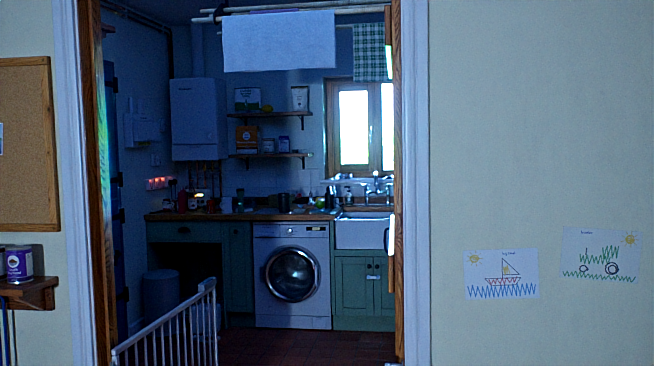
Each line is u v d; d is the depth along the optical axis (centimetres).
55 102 178.6
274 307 426.9
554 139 154.9
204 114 453.5
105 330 188.4
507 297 160.4
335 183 469.3
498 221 159.2
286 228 419.8
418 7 156.1
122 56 403.6
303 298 417.7
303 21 282.9
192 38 460.9
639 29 149.0
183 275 495.8
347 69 460.4
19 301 173.0
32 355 187.7
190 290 495.9
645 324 155.0
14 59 177.4
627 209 153.3
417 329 164.3
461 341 163.7
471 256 161.1
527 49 154.0
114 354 187.3
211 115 452.6
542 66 153.8
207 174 487.1
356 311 413.3
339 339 404.5
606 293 156.0
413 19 156.8
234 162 482.9
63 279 183.4
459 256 161.8
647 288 154.1
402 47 159.4
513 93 155.6
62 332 185.1
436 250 162.7
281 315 426.9
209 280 264.9
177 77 484.9
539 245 157.9
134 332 414.1
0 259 177.9
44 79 176.3
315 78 465.3
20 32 178.5
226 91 478.8
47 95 176.5
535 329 160.0
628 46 149.8
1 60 178.1
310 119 468.9
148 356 380.3
